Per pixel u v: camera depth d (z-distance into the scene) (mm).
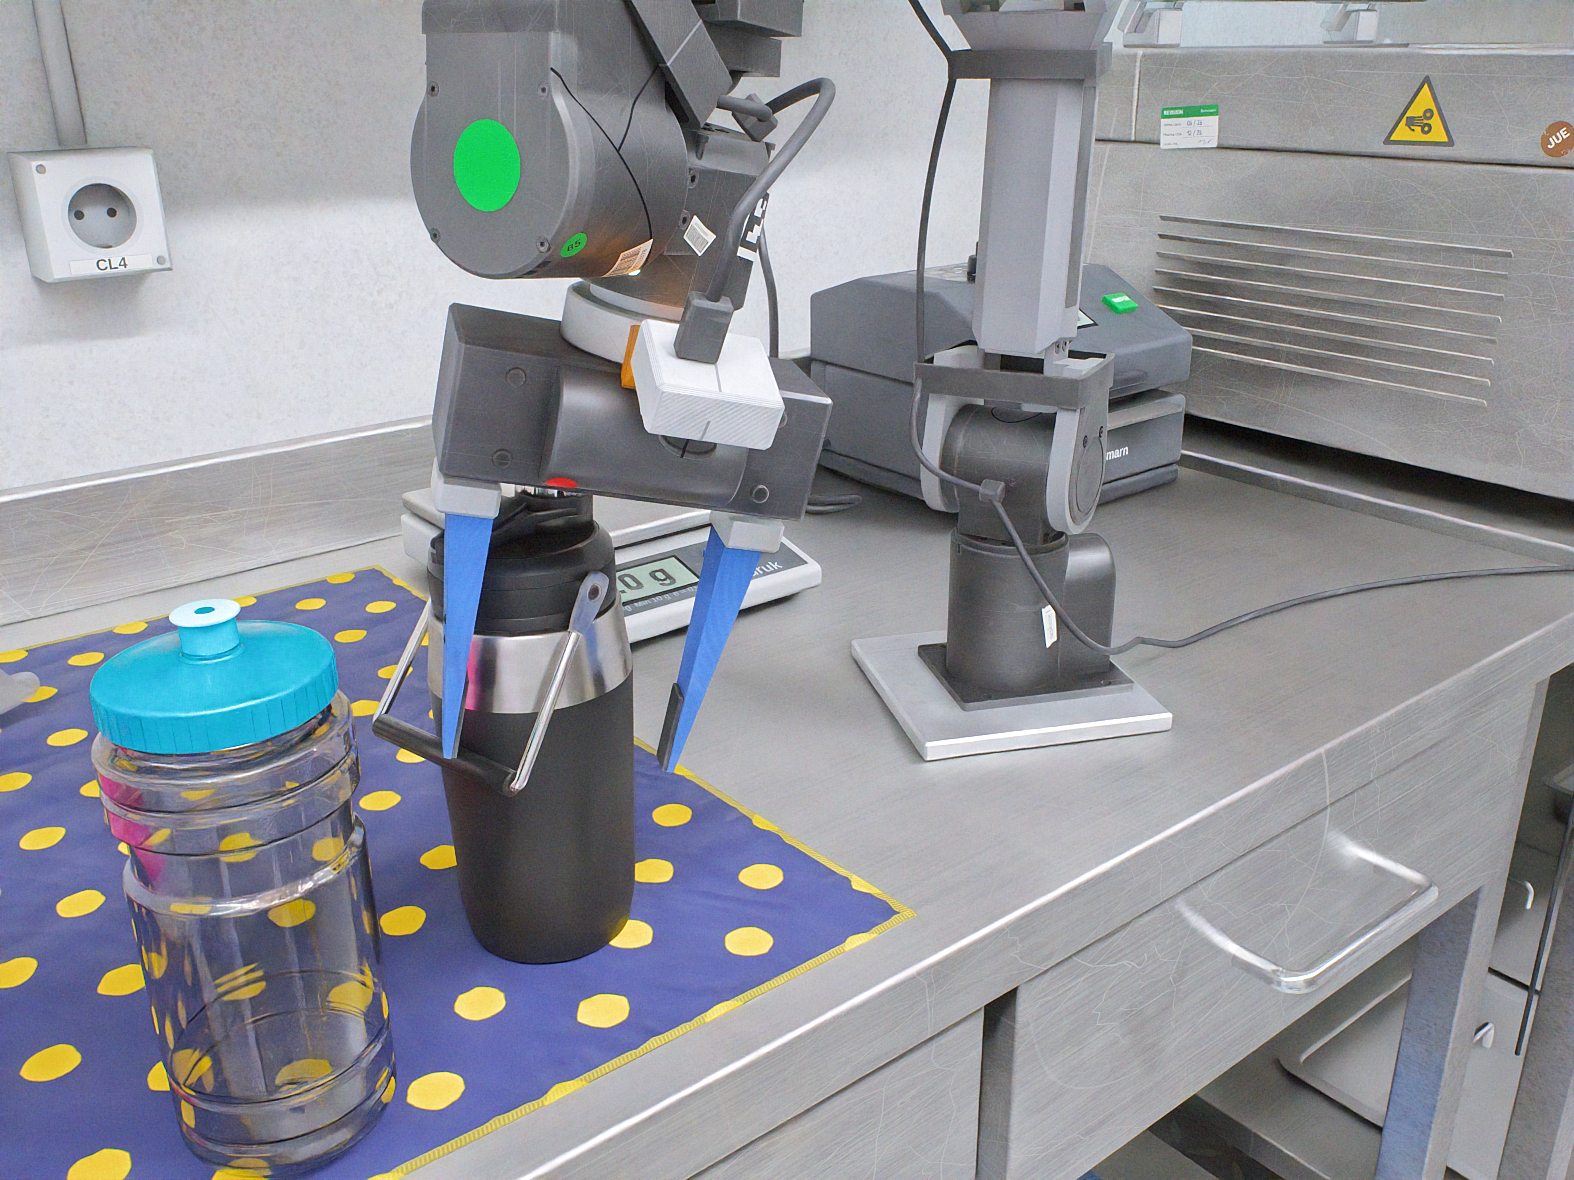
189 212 936
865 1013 548
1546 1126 1154
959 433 734
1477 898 1023
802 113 1226
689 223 416
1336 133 1129
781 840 650
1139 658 837
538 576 500
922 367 725
